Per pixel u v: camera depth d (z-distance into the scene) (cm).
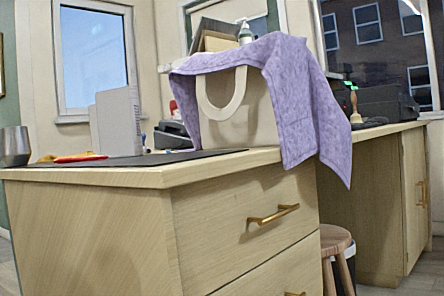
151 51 365.5
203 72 74.0
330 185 172.8
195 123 83.7
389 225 155.5
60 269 68.7
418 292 148.1
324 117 74.3
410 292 149.5
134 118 80.0
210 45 137.2
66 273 67.0
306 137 71.6
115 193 52.2
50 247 70.7
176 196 50.2
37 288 79.4
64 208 64.0
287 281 71.3
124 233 51.8
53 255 70.1
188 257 51.1
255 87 75.3
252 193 63.7
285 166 64.2
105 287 57.4
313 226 80.9
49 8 281.4
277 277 68.6
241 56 69.2
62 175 61.0
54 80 288.9
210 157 57.1
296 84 71.2
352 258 146.9
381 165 156.1
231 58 70.7
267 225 66.7
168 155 69.0
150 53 364.4
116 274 54.6
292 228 73.6
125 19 345.5
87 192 57.7
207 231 54.5
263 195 66.2
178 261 47.3
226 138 79.7
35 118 270.8
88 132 307.1
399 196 151.8
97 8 320.2
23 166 83.2
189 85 83.3
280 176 71.0
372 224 160.6
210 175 50.1
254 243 63.4
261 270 64.6
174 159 55.3
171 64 136.3
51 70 282.5
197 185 53.4
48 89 280.1
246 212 62.1
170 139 105.4
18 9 260.9
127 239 51.5
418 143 177.0
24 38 264.9
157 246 47.1
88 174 54.9
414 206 163.8
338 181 170.0
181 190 50.9
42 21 276.7
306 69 76.0
